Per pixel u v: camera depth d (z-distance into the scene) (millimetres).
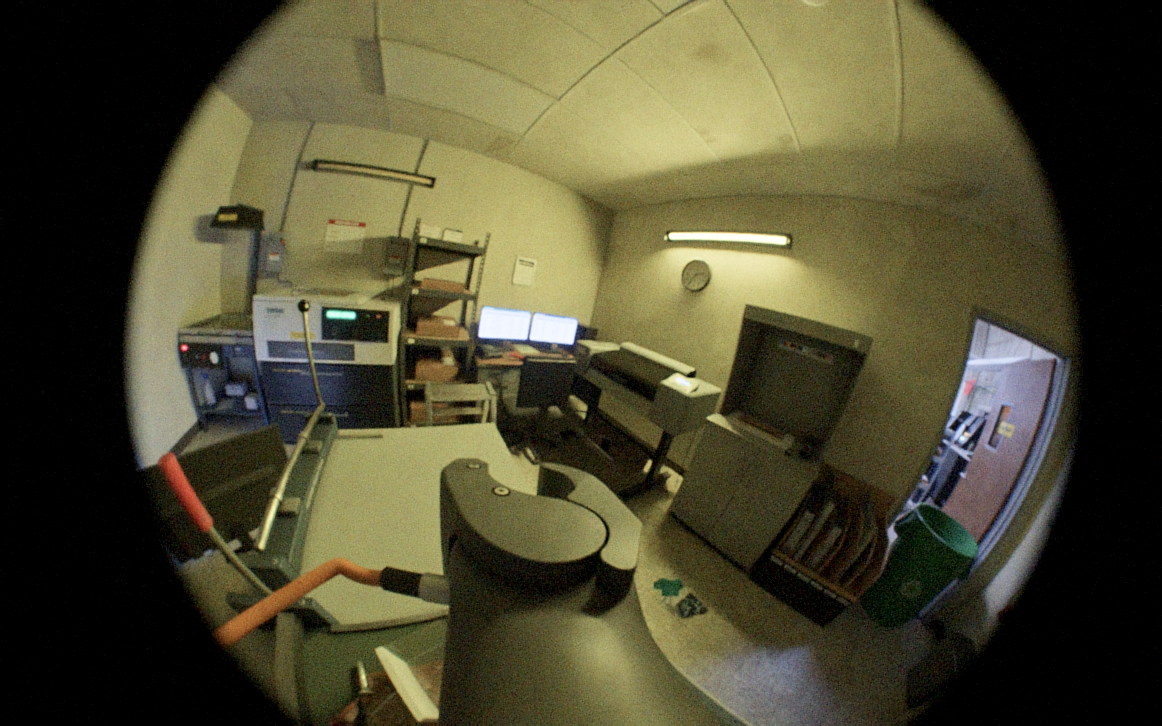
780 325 1183
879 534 766
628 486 1973
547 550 58
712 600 975
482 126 1400
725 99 824
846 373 1207
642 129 1305
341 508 322
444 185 1806
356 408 1307
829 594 698
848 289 1205
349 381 1240
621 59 720
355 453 487
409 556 317
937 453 1340
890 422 955
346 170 1141
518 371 2232
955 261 551
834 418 1218
